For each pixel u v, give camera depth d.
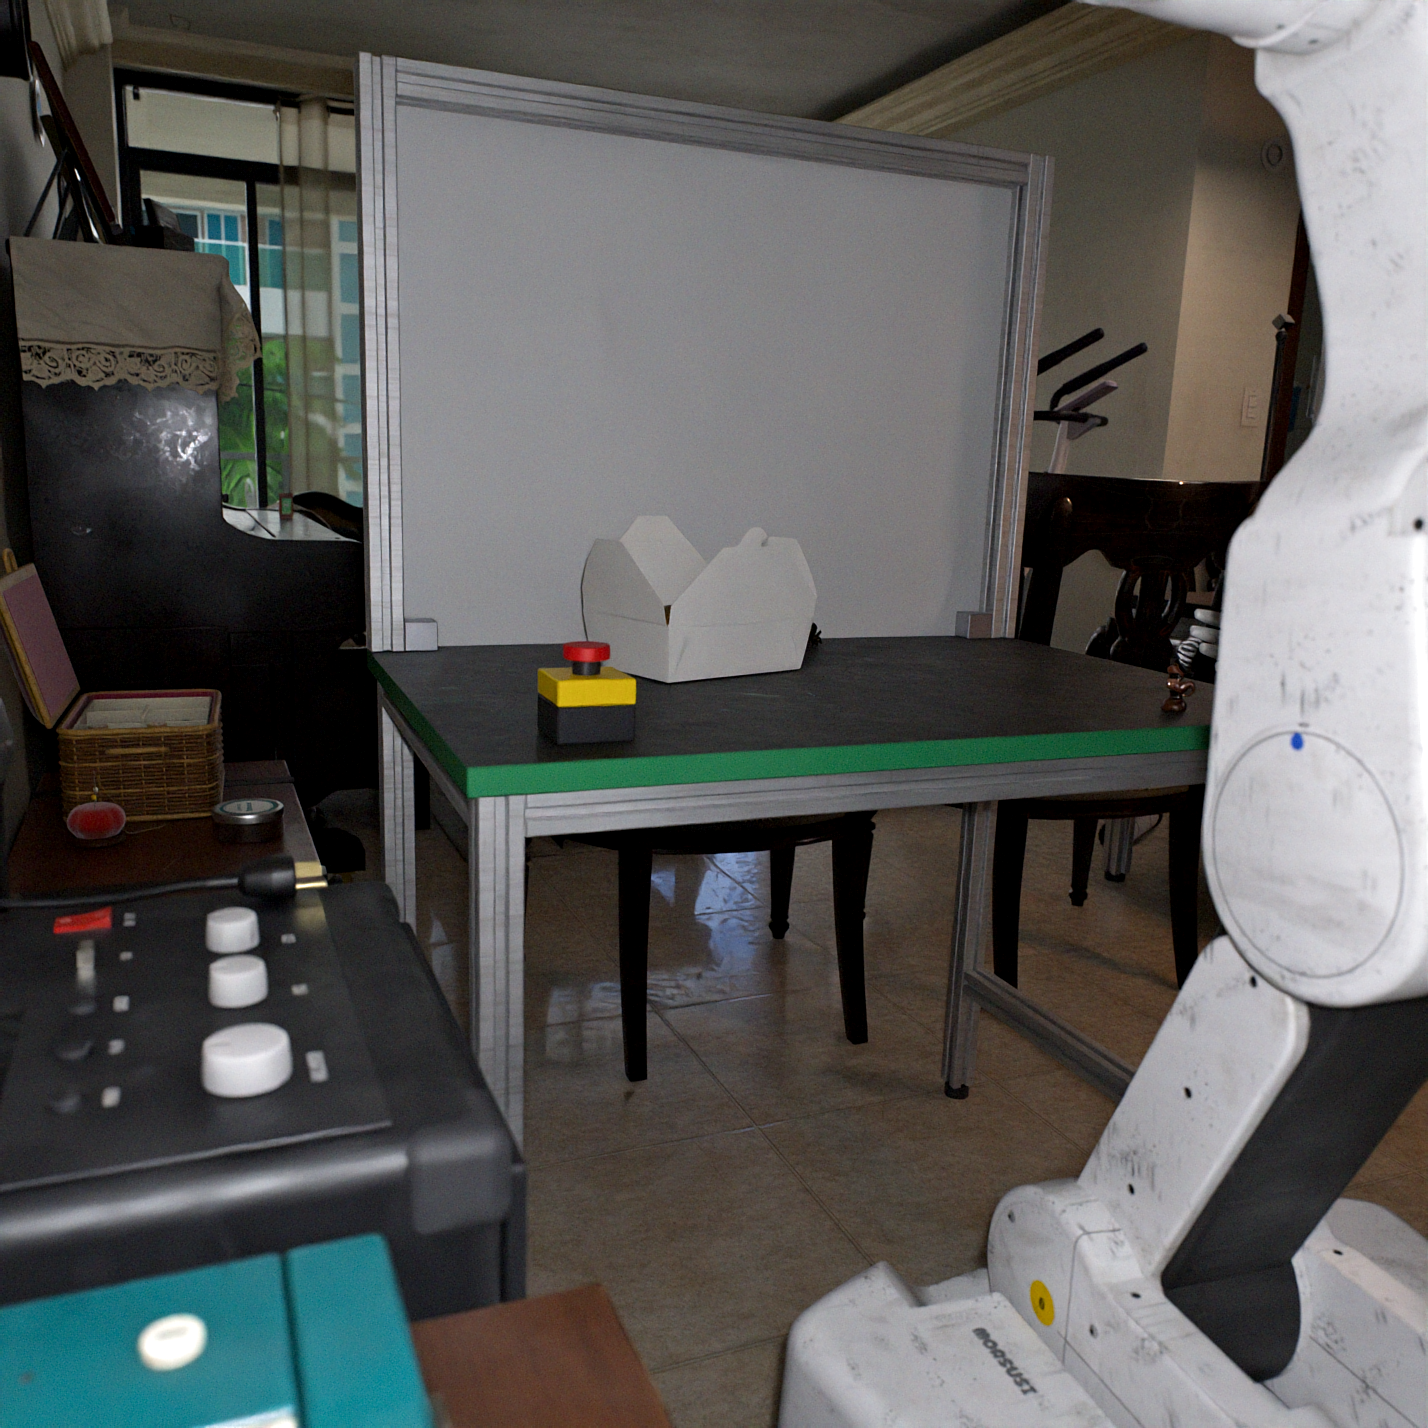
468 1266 0.537
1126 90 3.850
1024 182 1.670
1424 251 0.602
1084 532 2.079
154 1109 0.528
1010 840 2.220
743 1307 1.445
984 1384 0.808
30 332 2.246
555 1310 0.489
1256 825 0.664
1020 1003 1.780
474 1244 0.536
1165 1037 0.790
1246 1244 0.811
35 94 3.143
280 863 0.774
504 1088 1.030
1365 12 0.582
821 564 1.718
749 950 2.516
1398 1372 0.787
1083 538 2.083
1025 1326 0.865
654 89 5.040
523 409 1.524
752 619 1.378
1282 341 2.901
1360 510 0.594
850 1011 2.118
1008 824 2.215
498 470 1.527
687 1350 1.371
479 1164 0.526
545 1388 0.448
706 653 1.351
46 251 2.231
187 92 4.722
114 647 2.425
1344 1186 0.800
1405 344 0.621
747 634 1.381
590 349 1.539
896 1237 1.587
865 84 4.880
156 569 2.426
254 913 0.708
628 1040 1.965
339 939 0.726
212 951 0.697
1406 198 0.601
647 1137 1.803
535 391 1.524
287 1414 0.360
